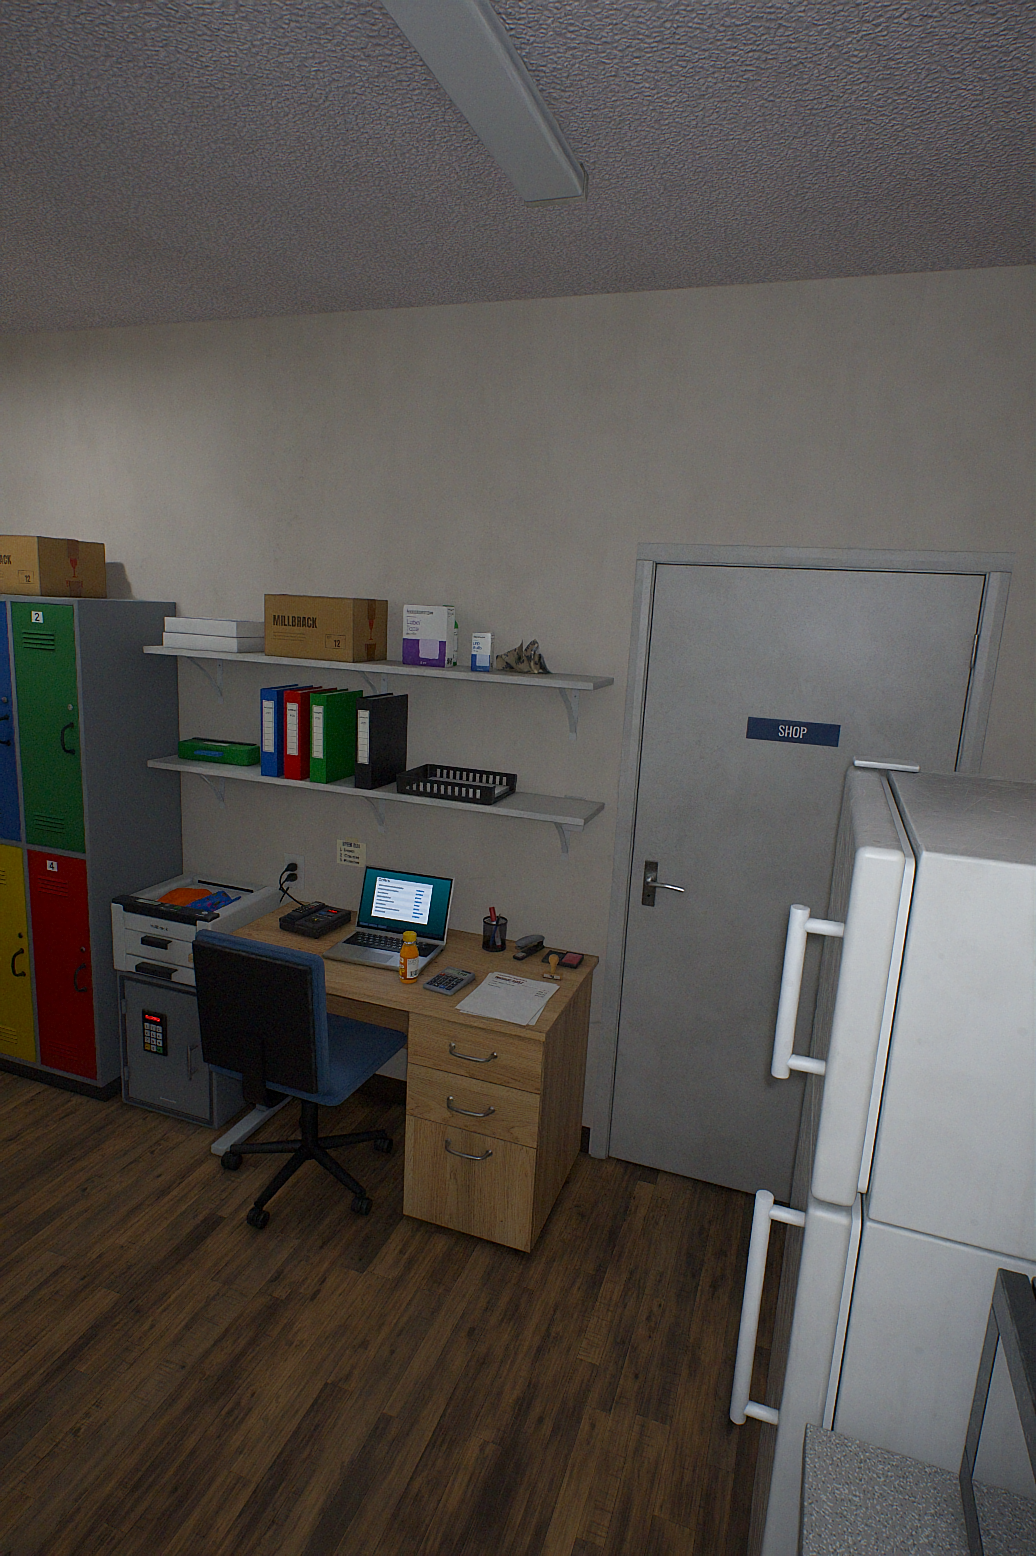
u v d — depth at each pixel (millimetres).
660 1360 2183
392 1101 3239
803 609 2462
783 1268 1603
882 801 1189
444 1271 2436
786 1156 2758
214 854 3328
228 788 3252
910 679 2399
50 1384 2031
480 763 2883
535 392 2611
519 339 2601
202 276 2525
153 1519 1749
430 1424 1981
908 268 2206
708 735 2614
